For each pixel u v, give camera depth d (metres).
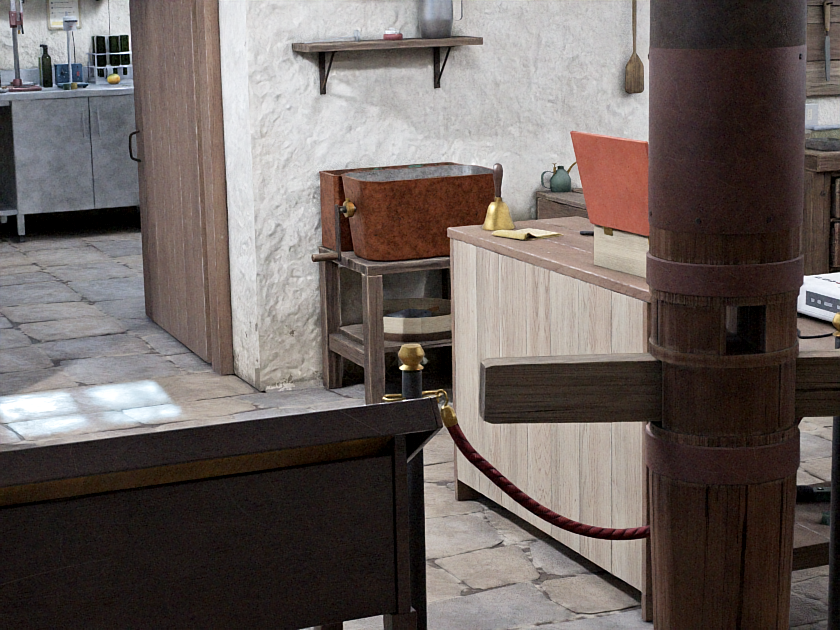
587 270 4.617
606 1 7.274
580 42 7.260
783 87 2.711
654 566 2.944
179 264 7.717
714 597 2.863
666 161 2.768
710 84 2.696
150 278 8.284
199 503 2.766
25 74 11.264
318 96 6.854
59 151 10.780
